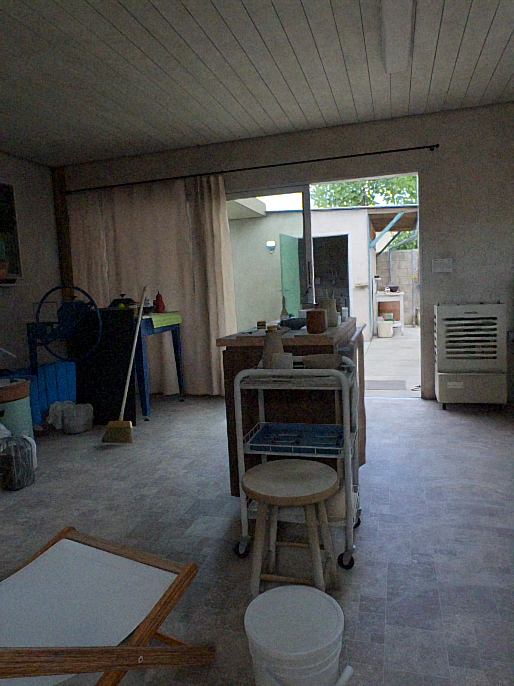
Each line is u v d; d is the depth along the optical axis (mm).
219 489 2559
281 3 2351
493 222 3970
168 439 3481
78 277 5077
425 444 3099
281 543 1679
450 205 4047
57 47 2653
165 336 4790
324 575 1526
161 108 3624
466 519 2102
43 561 1434
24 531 2192
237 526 2147
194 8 2356
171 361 4834
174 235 4751
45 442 3550
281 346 1974
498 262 3994
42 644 1095
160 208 4673
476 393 3778
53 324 4161
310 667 1086
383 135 4131
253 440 1907
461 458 2823
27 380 3547
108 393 3939
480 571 1721
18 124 3788
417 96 3632
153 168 4765
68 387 4828
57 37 2551
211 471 2821
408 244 12856
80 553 1451
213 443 3339
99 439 3562
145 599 1240
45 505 2461
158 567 1354
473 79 3362
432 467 2710
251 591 1492
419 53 2940
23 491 2655
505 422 3475
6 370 4187
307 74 3165
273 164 4426
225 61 2927
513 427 3350
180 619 1549
